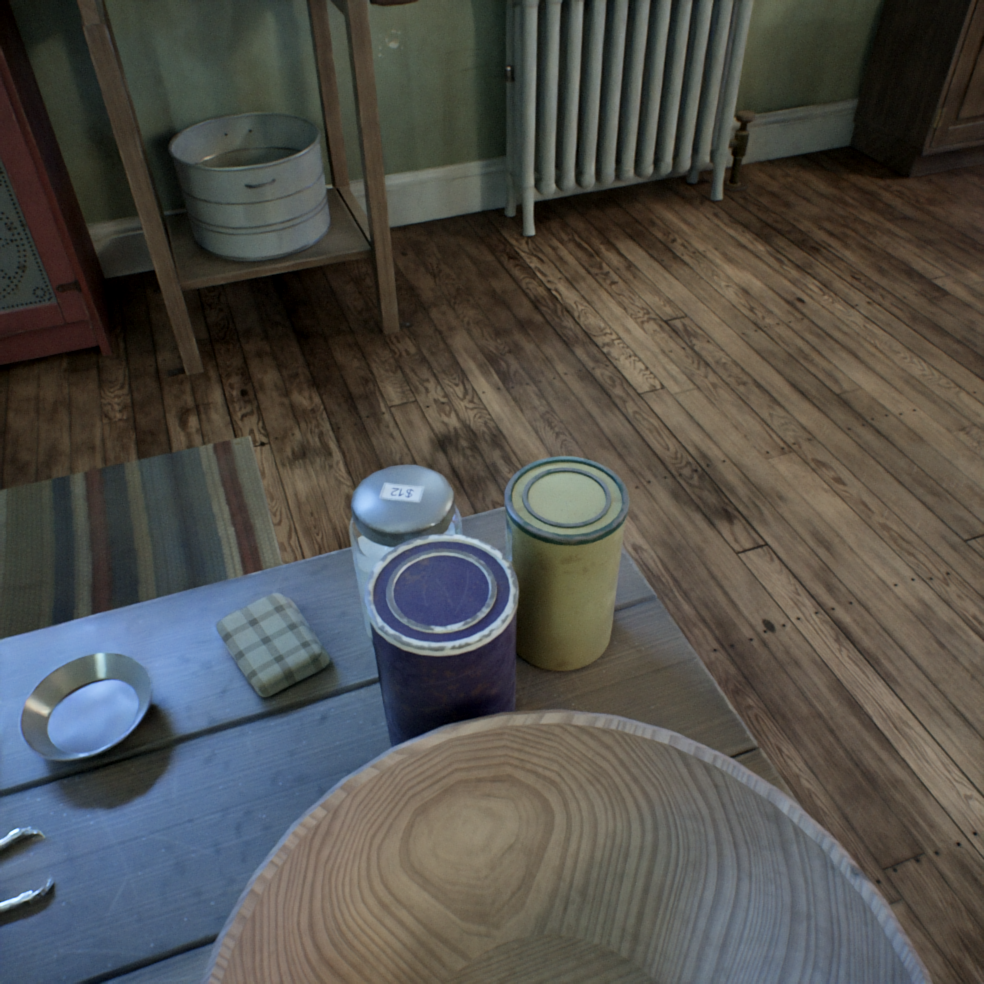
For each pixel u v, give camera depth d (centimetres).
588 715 48.8
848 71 279.8
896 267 234.2
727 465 176.4
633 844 49.8
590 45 225.5
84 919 52.3
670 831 49.2
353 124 238.1
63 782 59.0
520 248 247.6
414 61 233.0
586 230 254.8
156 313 226.1
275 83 224.9
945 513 164.7
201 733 61.5
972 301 220.5
